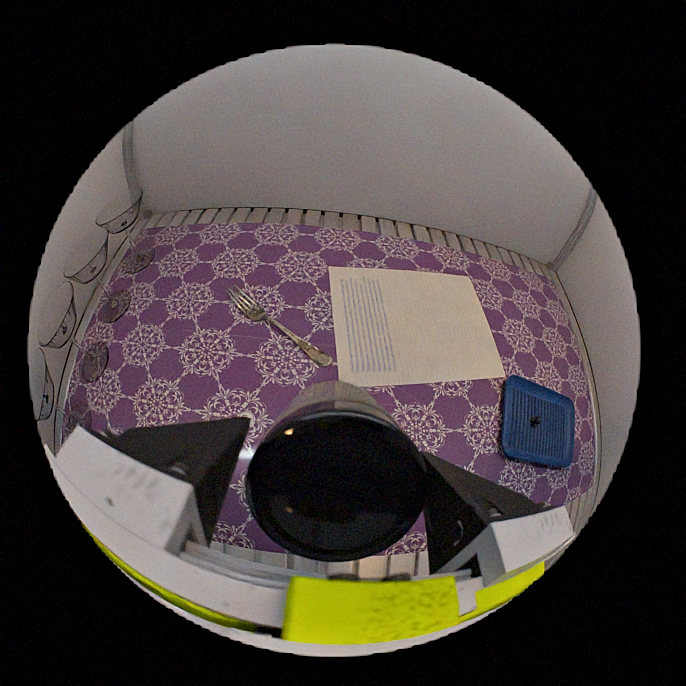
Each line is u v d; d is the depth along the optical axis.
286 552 0.272
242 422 0.112
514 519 0.059
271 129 0.396
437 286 0.493
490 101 0.261
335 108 0.357
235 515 0.288
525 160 0.368
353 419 0.098
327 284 0.466
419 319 0.451
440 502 0.091
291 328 0.419
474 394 0.397
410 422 0.369
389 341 0.425
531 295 0.530
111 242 0.446
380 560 0.278
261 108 0.350
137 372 0.356
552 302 0.535
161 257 0.469
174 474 0.058
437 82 0.265
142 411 0.331
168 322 0.402
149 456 0.061
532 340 0.465
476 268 0.538
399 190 0.513
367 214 0.576
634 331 0.269
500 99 0.236
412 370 0.406
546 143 0.287
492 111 0.287
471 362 0.423
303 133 0.408
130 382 0.347
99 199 0.340
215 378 0.369
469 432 0.368
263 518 0.097
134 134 0.309
